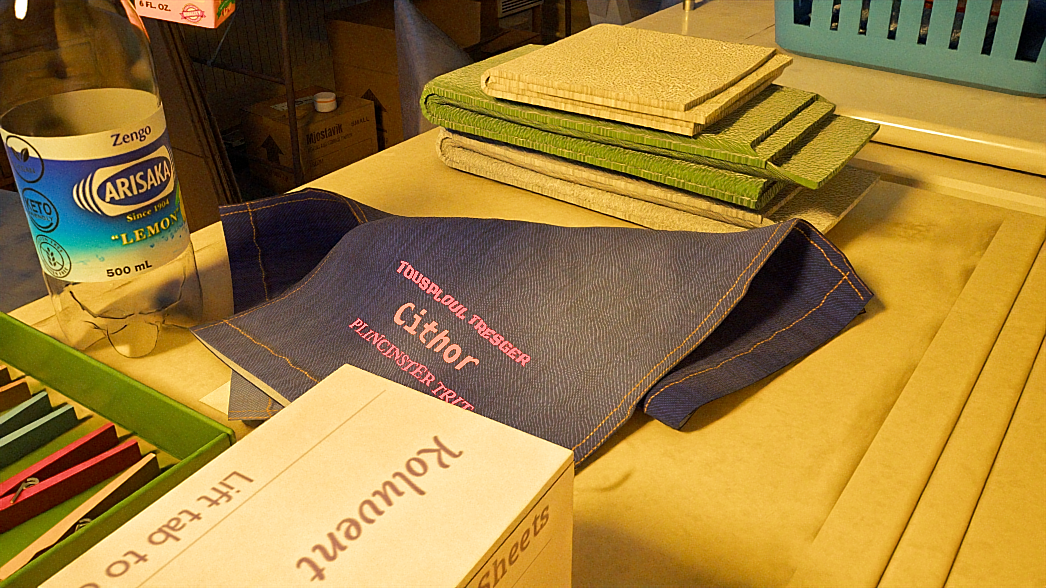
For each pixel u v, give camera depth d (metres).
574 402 0.407
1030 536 0.349
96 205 0.412
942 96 0.734
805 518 0.358
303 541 0.213
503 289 0.457
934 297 0.507
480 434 0.248
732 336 0.459
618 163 0.565
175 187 0.445
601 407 0.404
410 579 0.203
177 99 2.256
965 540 0.350
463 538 0.214
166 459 0.385
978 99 0.727
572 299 0.452
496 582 0.220
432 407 0.258
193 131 2.293
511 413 0.405
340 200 0.546
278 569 0.206
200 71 3.142
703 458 0.390
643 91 0.547
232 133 3.069
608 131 0.560
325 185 0.647
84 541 0.307
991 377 0.440
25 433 0.385
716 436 0.403
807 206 0.561
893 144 0.700
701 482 0.377
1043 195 0.627
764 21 0.953
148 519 0.220
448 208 0.613
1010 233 0.576
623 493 0.371
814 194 0.578
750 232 0.482
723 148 0.522
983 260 0.545
